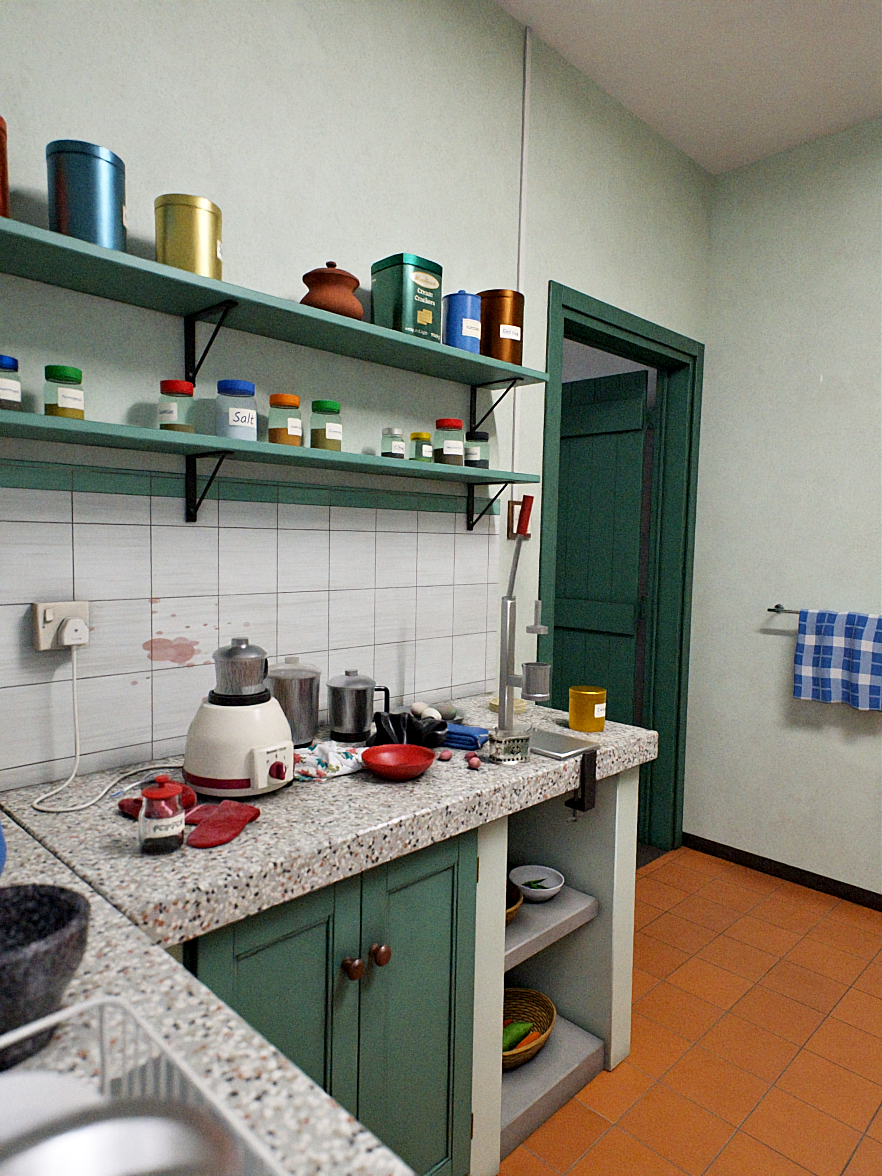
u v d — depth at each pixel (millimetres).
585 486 3447
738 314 3087
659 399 3223
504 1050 1858
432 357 1853
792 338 2945
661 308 2931
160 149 1523
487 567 2295
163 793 1123
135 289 1393
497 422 2297
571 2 2164
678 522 3182
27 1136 299
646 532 3409
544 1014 1970
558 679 3592
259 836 1196
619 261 2704
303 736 1632
